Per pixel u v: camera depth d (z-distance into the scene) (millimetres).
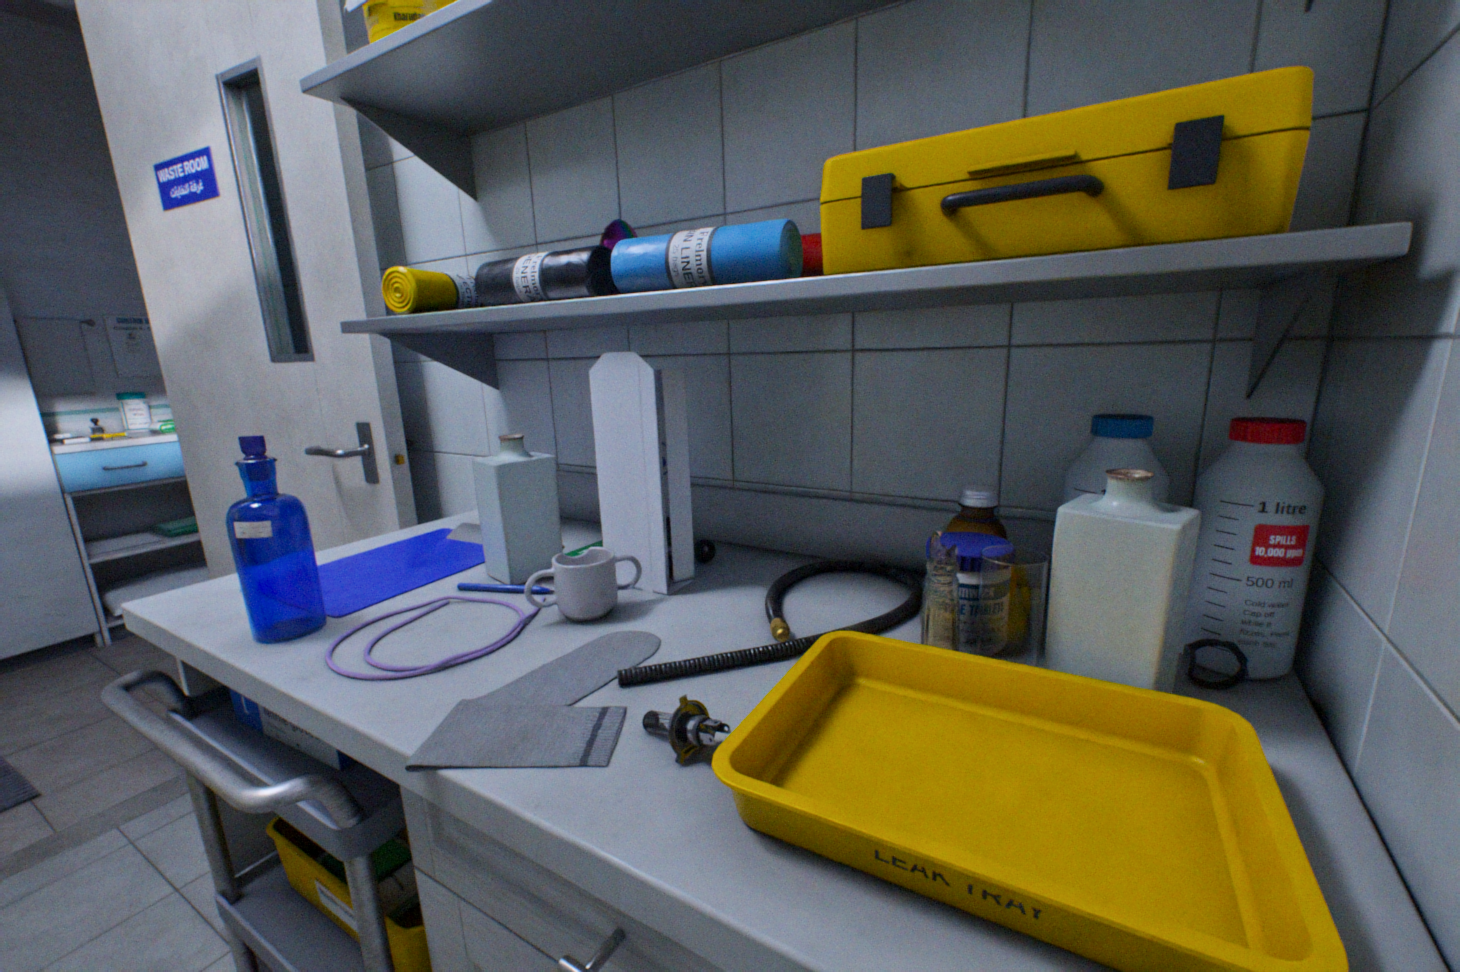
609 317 787
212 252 1434
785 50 818
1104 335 701
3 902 1451
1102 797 419
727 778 388
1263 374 591
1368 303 518
